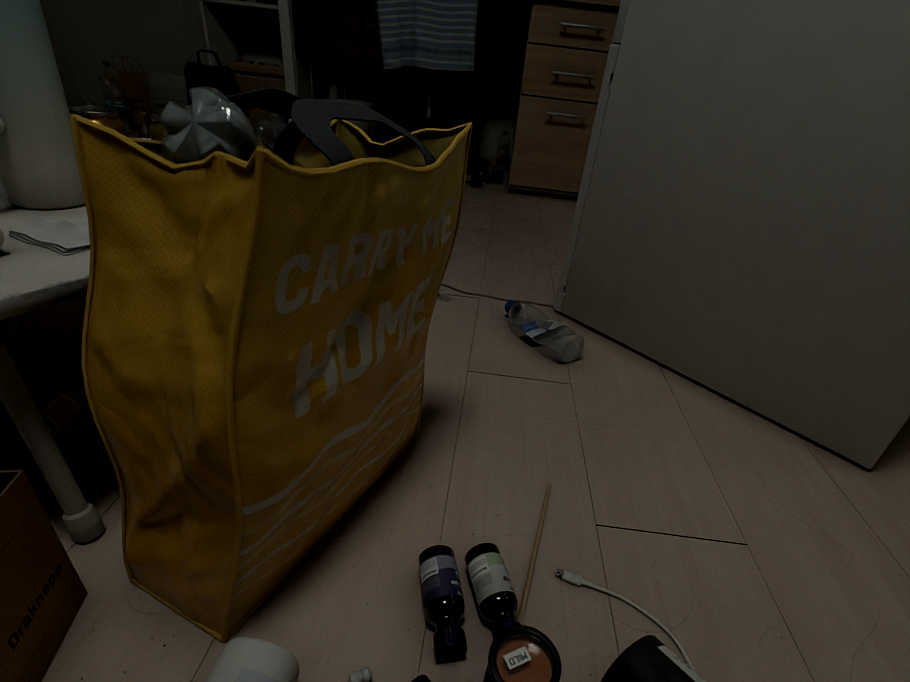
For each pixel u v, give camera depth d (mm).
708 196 785
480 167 2564
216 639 430
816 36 630
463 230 1599
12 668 358
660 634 473
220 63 2127
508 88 2490
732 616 497
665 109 799
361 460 520
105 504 541
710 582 530
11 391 415
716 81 731
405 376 536
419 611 470
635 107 836
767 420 814
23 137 504
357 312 433
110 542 501
